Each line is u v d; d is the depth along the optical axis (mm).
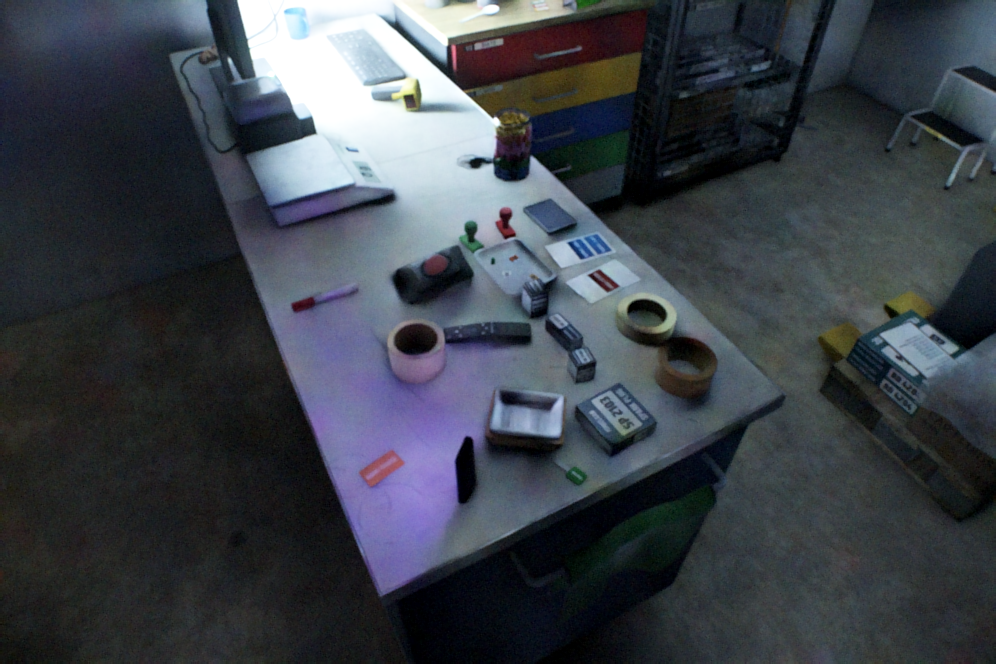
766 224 2999
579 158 2737
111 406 2233
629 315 1271
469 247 1400
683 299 1305
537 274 1350
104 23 2030
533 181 1605
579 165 2763
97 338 2466
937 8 3414
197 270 2752
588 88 2520
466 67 2213
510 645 1379
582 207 1527
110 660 1638
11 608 1725
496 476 1016
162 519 1931
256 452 2107
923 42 3552
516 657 1461
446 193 1566
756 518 1945
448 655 1235
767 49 3165
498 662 1420
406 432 1074
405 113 1855
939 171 3359
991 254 2103
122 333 2485
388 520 962
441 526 956
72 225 2392
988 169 3387
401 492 995
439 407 1111
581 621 1521
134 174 2388
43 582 1781
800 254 2844
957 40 3381
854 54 3957
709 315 2567
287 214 1437
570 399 1124
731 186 3221
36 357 2394
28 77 2018
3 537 1875
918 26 3544
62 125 2160
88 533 1893
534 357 1193
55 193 2289
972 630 1693
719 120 3418
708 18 3202
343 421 1089
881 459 2090
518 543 1043
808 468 2068
